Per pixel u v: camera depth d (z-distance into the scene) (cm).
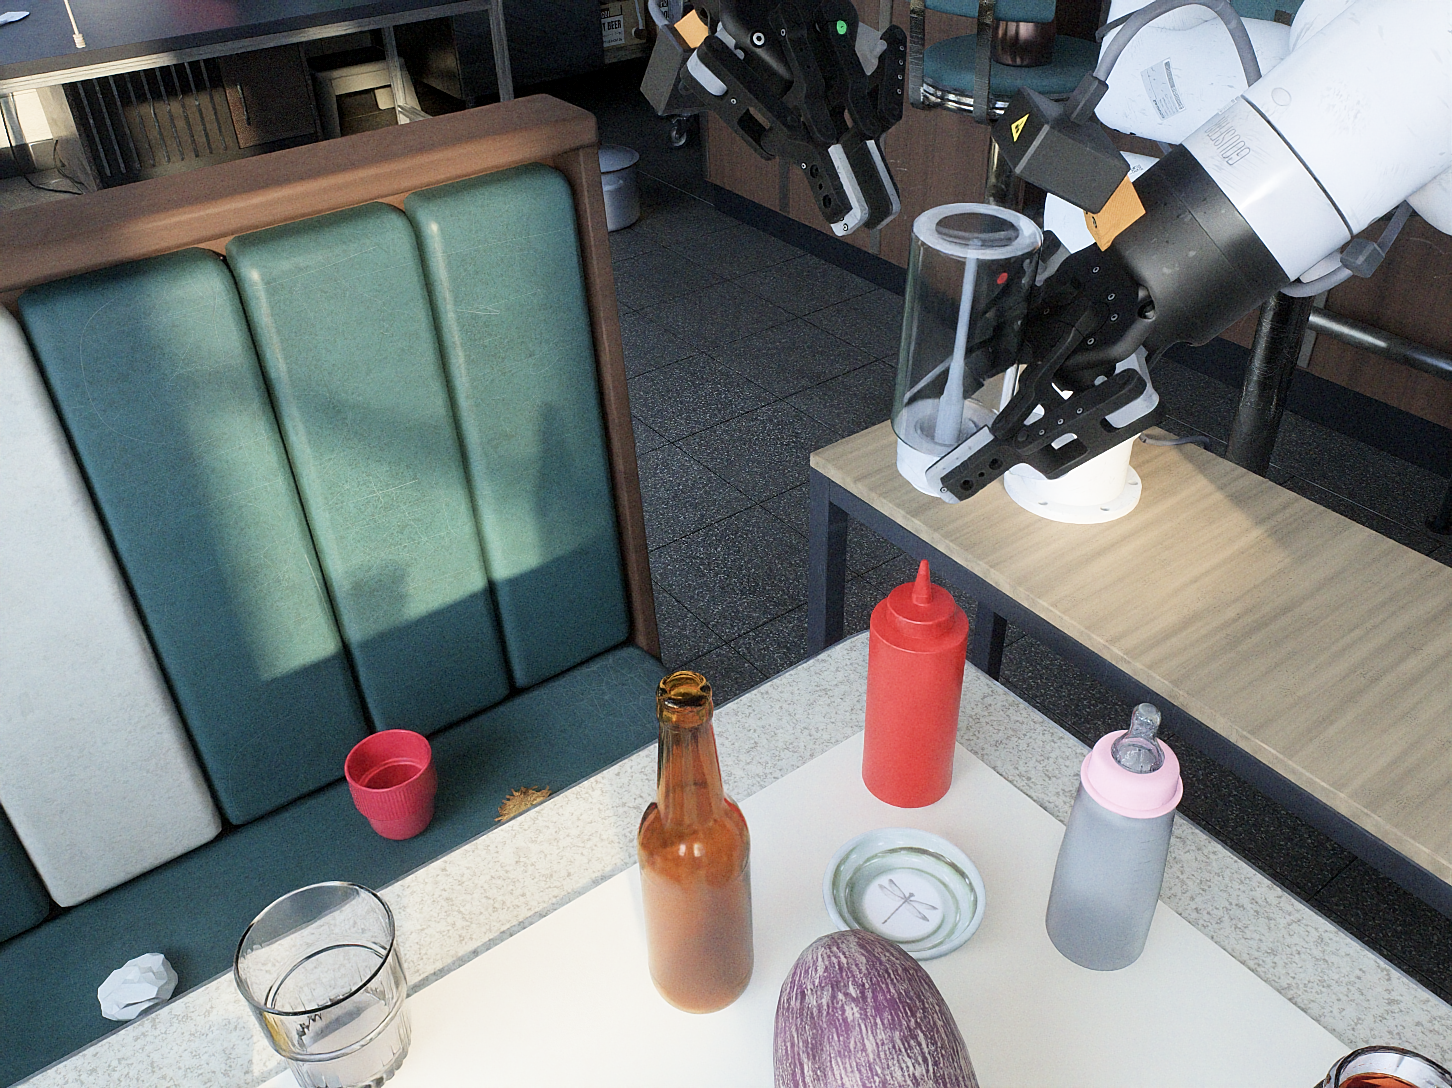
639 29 473.0
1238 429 210.0
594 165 110.1
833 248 336.8
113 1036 68.5
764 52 56.8
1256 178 47.5
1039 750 84.6
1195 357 282.9
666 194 388.3
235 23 290.1
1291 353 199.0
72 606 98.4
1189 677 93.4
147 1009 101.3
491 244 107.6
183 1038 68.3
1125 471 111.1
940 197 292.3
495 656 127.3
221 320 96.3
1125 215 49.8
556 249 111.8
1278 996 68.4
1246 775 90.1
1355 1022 67.3
